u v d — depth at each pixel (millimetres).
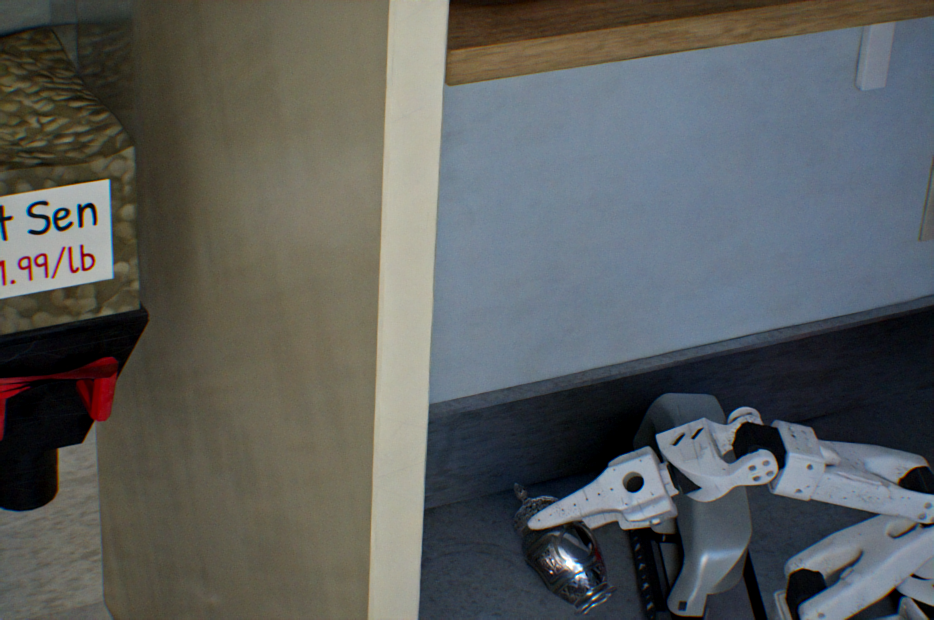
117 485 1634
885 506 1494
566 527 1499
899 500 1492
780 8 1461
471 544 1813
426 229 1036
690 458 1479
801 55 1812
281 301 1186
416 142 1009
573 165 1764
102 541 1720
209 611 1453
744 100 1809
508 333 1823
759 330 1953
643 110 1767
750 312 1936
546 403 1850
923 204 1965
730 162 1837
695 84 1777
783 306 1951
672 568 1772
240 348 1273
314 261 1123
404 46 979
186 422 1415
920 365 2037
